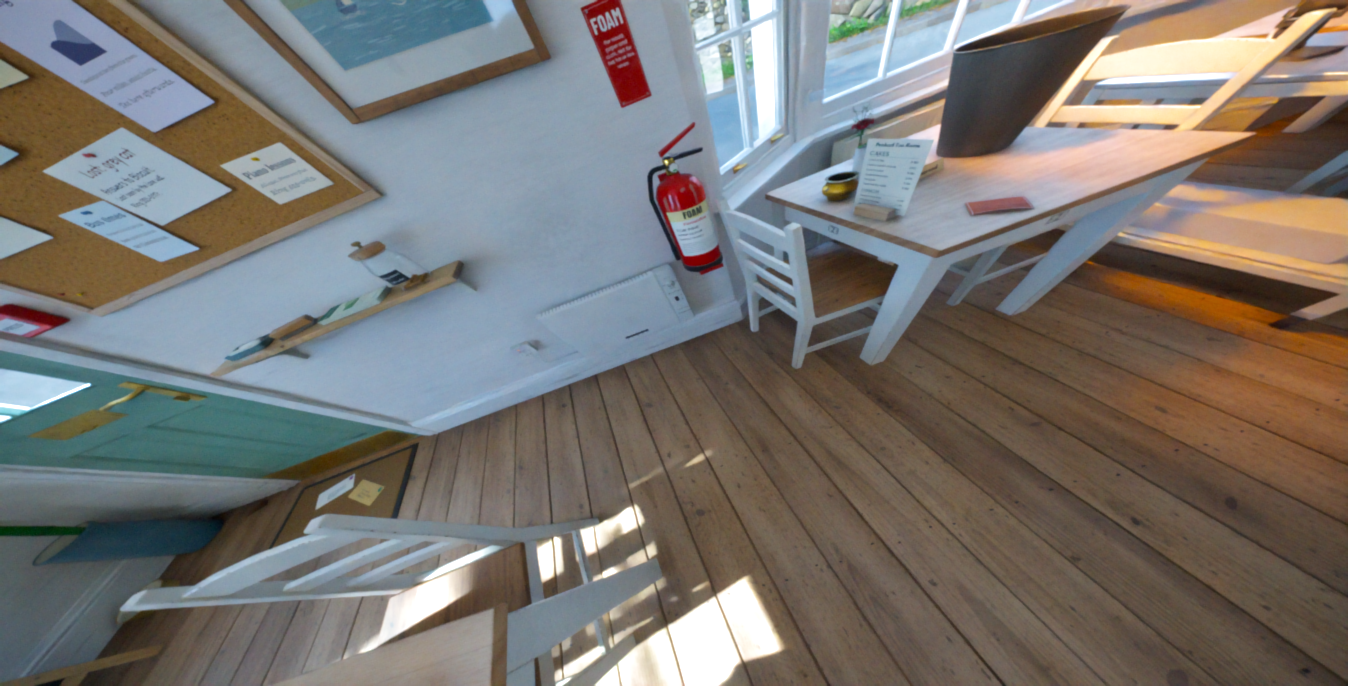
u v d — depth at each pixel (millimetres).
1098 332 1041
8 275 677
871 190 771
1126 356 966
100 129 548
